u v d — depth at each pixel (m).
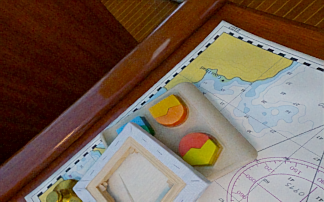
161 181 0.342
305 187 0.312
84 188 0.377
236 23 0.444
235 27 0.436
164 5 1.784
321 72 0.360
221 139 0.343
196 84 0.422
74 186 0.389
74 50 1.215
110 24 1.241
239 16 0.447
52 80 1.254
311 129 0.335
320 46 0.375
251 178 0.336
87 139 0.458
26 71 1.140
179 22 0.454
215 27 0.457
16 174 0.446
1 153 1.384
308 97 0.352
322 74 0.358
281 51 0.393
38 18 1.022
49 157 0.448
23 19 0.993
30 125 1.369
